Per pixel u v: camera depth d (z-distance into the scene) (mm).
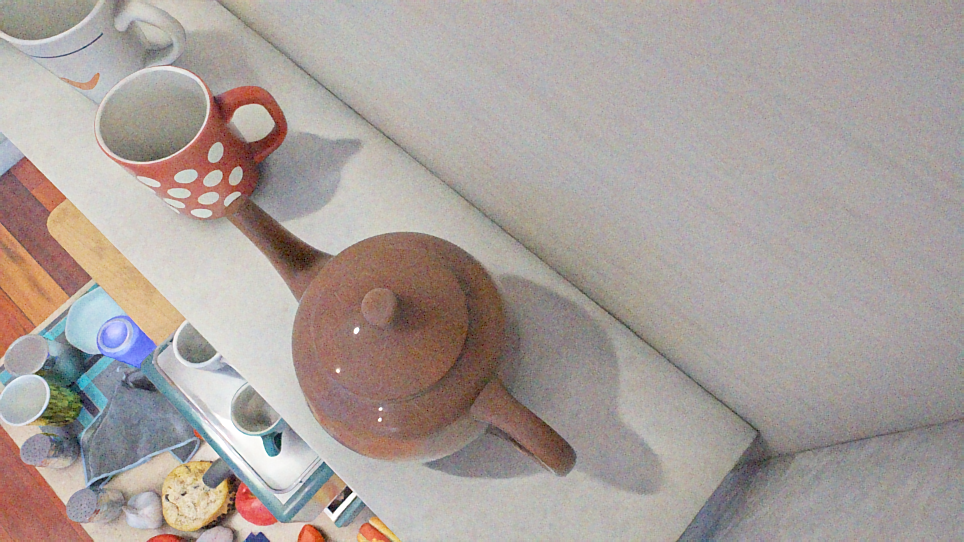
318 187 518
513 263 484
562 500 425
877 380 282
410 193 511
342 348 340
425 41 346
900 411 288
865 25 163
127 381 1082
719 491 512
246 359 473
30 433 1080
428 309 342
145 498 991
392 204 508
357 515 1000
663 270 350
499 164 403
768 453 452
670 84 231
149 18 477
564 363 456
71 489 1043
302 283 419
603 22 232
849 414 324
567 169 340
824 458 360
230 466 731
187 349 743
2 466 1973
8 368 1022
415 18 334
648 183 293
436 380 337
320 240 502
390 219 504
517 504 426
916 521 233
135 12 474
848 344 277
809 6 170
